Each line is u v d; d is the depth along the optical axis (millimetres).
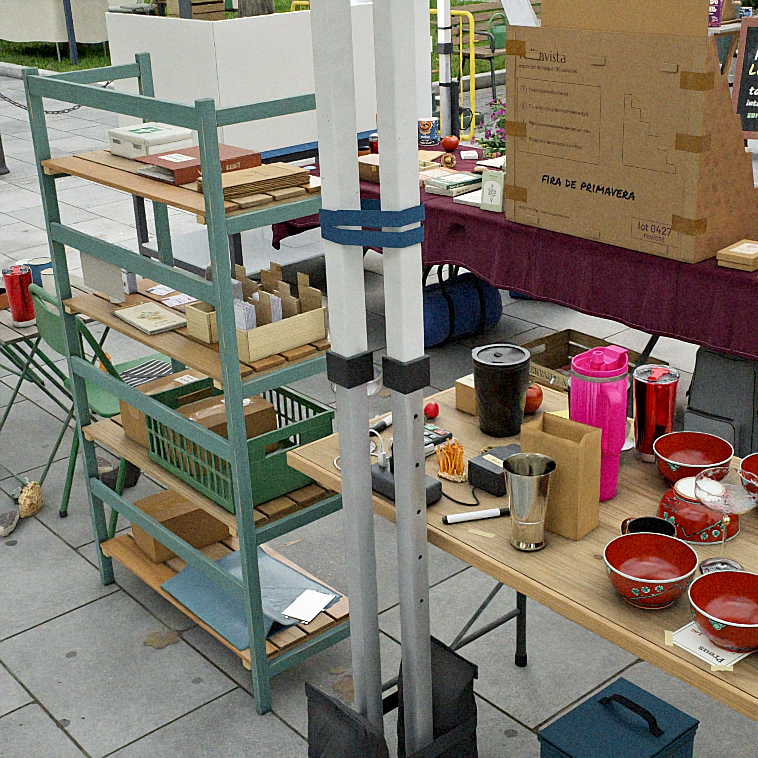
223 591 2946
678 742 2336
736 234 3531
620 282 3616
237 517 2559
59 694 2863
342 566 3352
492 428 2394
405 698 2154
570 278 3771
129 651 3015
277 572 3073
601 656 2909
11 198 7832
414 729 2160
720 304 3349
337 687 2837
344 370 1904
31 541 3562
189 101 5028
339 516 3623
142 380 3499
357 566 2059
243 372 2473
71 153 9179
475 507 2131
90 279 2847
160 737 2698
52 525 3649
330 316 1902
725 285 3327
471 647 2967
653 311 3517
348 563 2080
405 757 2296
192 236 5864
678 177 3377
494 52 10274
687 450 2228
